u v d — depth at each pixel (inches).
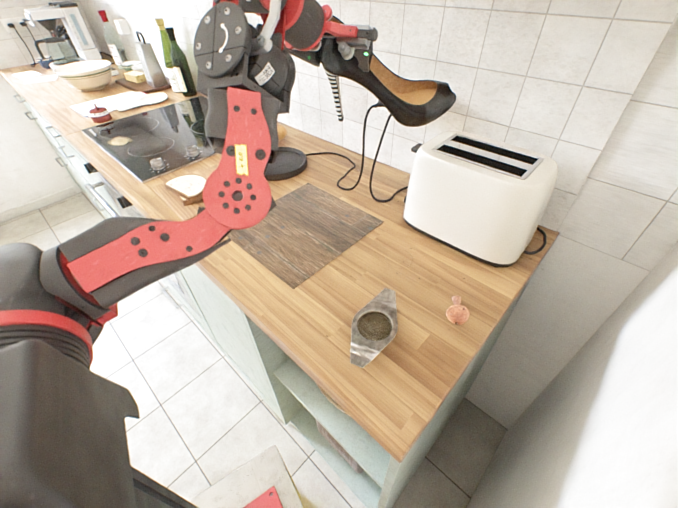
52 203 100.10
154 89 62.43
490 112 28.23
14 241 86.99
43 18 68.47
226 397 54.89
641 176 23.57
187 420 52.34
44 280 10.38
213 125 11.32
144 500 11.72
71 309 11.40
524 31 23.77
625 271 27.47
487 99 27.86
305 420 47.73
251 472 31.08
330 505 43.84
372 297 24.52
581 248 29.00
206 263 27.70
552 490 18.40
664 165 22.41
